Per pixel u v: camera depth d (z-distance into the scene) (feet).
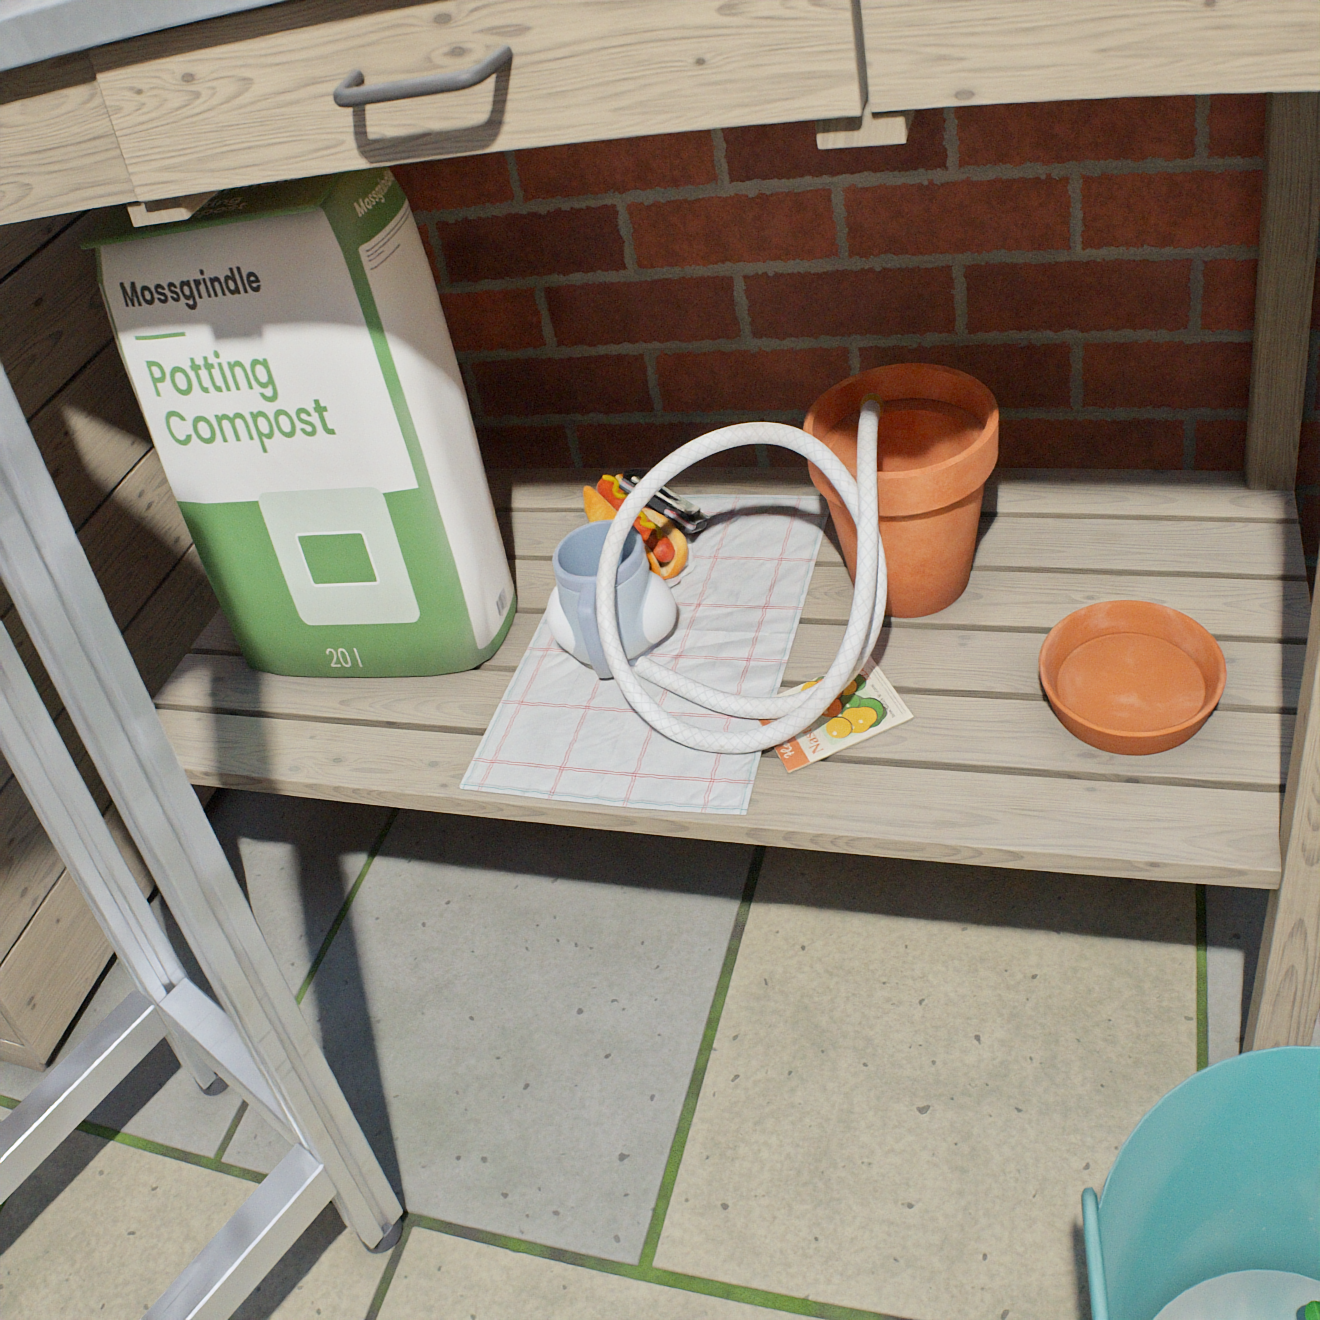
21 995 4.160
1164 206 3.662
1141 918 3.900
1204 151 3.534
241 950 2.951
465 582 3.830
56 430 4.248
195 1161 3.958
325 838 4.914
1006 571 3.852
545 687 3.862
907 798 3.256
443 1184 3.734
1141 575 3.713
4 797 4.082
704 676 3.749
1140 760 3.180
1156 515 3.872
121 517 4.575
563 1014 4.100
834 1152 3.562
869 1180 3.478
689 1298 3.338
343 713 3.976
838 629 3.784
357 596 3.883
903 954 3.999
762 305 4.262
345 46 2.371
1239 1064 2.706
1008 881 4.115
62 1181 3.978
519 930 4.391
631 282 4.361
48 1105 3.618
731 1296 3.327
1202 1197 2.893
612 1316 3.342
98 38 2.436
